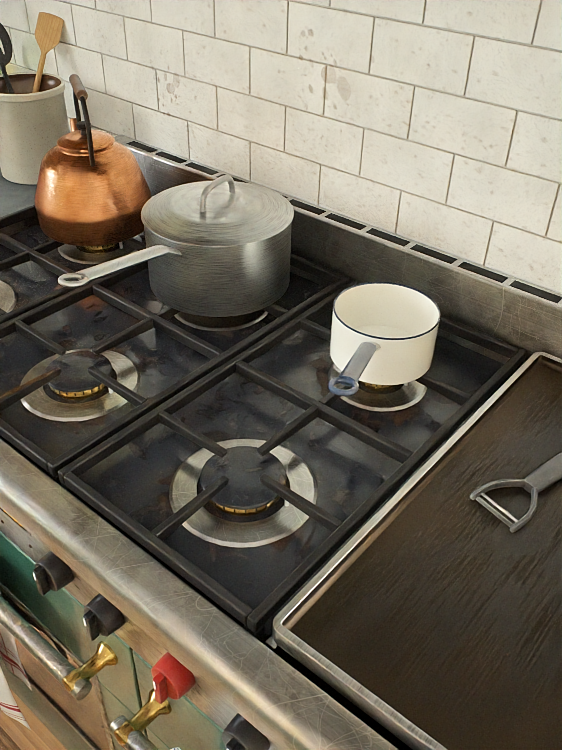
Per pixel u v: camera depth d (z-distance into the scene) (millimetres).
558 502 795
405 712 605
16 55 1575
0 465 834
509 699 615
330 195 1187
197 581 704
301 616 675
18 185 1453
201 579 702
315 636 659
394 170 1086
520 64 898
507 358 1056
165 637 683
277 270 1072
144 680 856
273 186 1261
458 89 965
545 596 698
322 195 1198
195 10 1194
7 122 1381
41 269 1255
